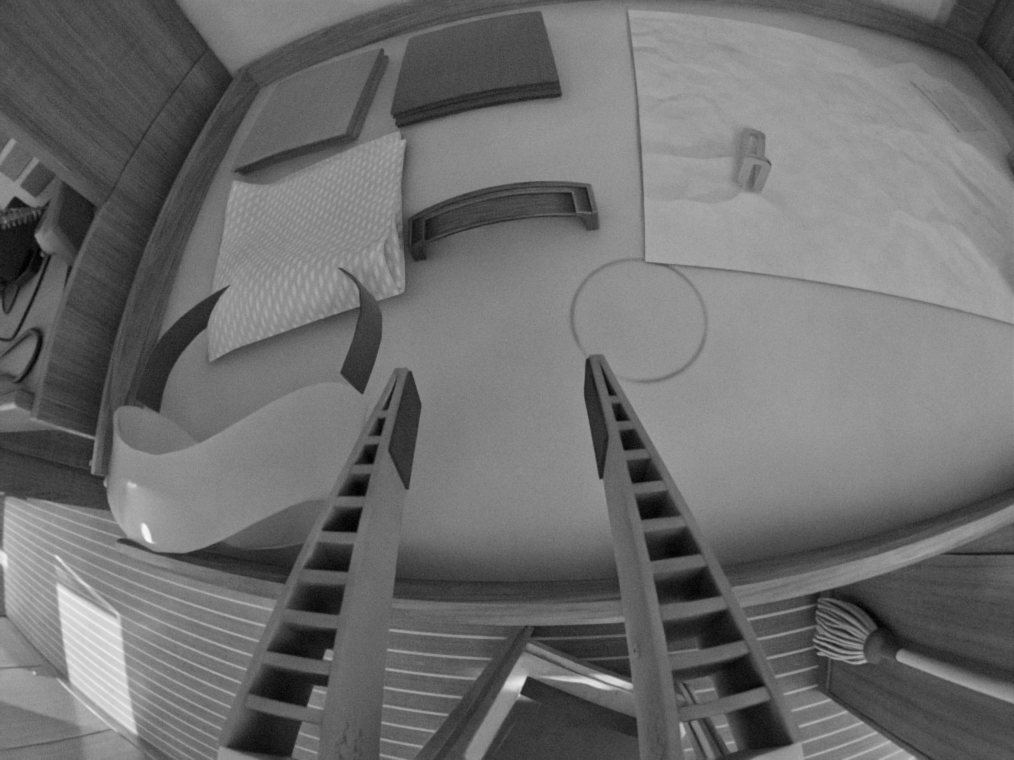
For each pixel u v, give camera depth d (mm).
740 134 218
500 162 242
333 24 316
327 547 78
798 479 160
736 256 195
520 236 222
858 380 165
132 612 1107
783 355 177
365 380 179
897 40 236
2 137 244
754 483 164
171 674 1006
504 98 253
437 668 914
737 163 212
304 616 64
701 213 205
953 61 218
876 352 167
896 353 164
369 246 206
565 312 204
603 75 256
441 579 176
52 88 138
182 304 267
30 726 560
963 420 144
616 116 240
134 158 241
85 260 209
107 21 161
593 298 203
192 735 921
